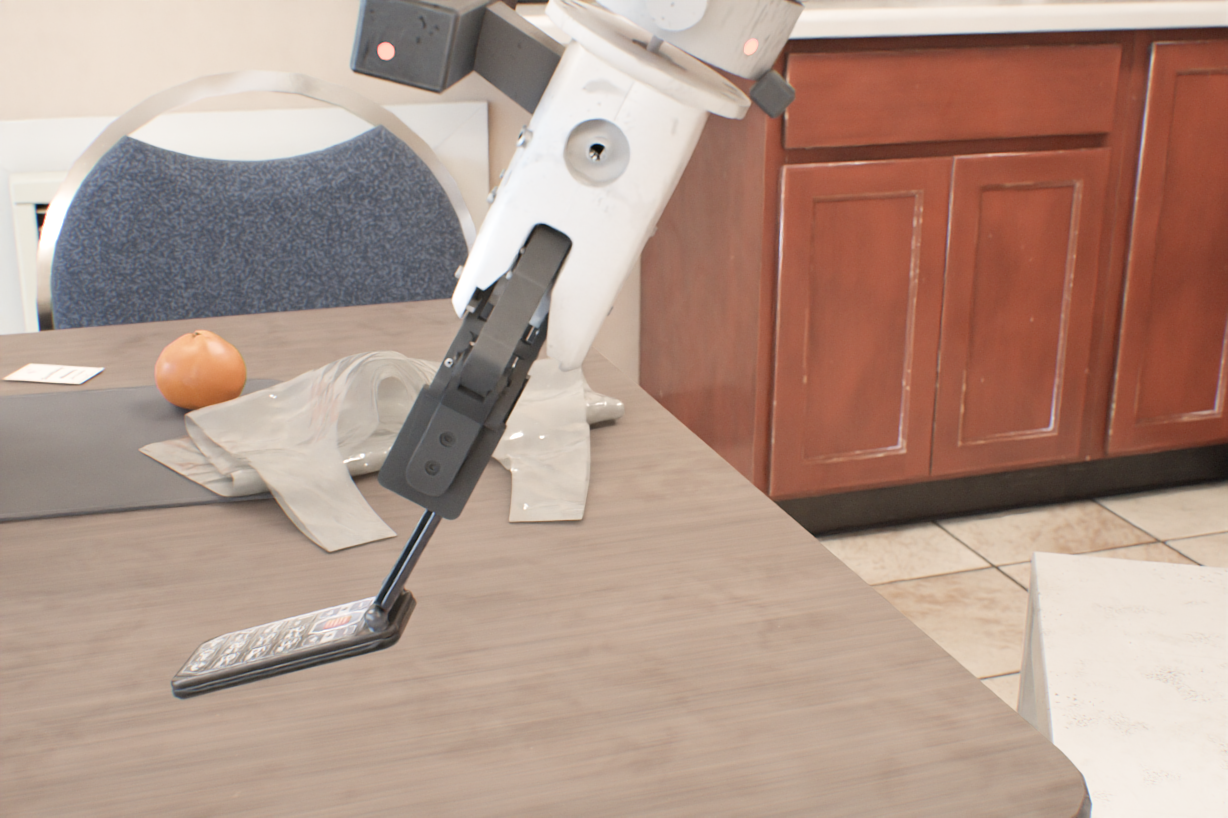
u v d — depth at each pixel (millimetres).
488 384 506
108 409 1103
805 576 858
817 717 716
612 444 1051
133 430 1063
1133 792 827
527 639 785
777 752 687
